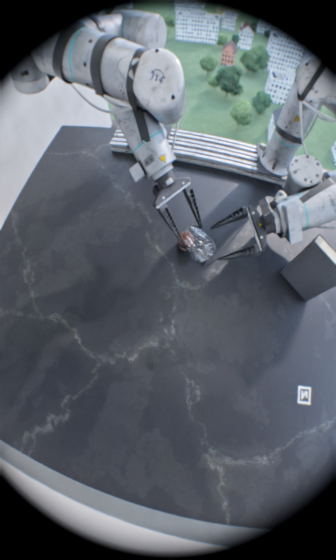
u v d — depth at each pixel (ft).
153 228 2.478
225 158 2.722
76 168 2.857
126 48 0.995
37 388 1.860
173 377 1.919
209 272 2.282
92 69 1.045
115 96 1.197
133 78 1.027
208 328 2.076
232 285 2.230
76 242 2.422
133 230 2.470
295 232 1.609
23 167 3.746
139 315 2.123
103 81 1.102
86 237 2.444
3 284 2.240
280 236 1.838
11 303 2.160
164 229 2.472
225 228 2.477
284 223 1.640
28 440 1.683
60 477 1.944
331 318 2.088
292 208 1.527
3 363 1.929
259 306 2.148
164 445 1.712
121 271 2.290
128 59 0.993
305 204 1.573
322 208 1.535
